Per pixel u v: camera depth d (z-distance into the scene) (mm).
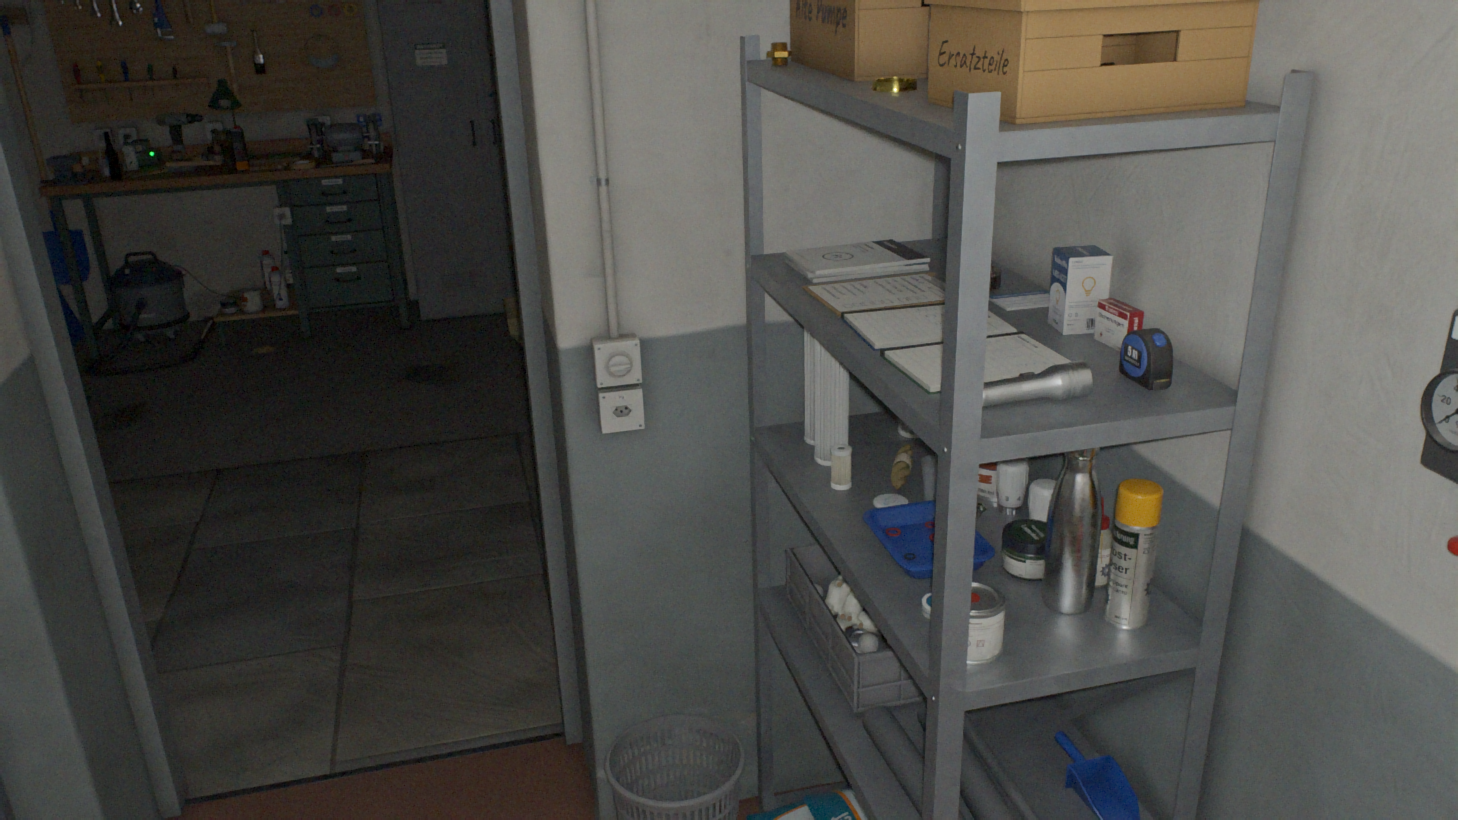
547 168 2047
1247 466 1403
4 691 2152
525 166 2338
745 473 2375
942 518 1337
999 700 1445
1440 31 1084
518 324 4576
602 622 2419
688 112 2072
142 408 5147
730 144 2112
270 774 2814
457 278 6208
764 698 2469
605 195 2066
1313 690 1367
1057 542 1545
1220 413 1366
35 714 2184
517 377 5385
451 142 5944
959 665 1406
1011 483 1825
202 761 2866
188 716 3038
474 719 2992
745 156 2005
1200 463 1527
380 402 5133
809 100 1632
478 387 5275
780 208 2181
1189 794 1593
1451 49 1075
